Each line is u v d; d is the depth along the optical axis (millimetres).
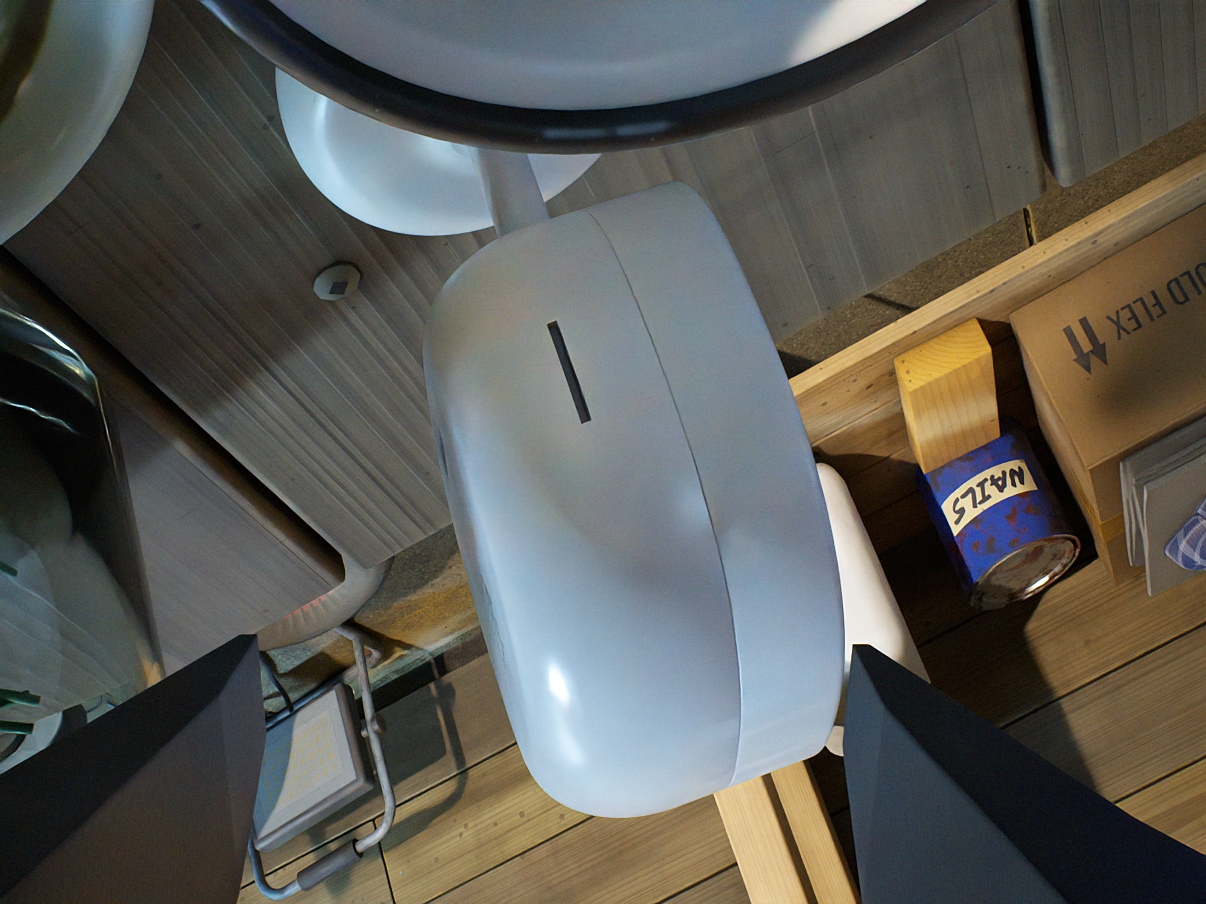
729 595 167
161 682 135
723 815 1449
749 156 275
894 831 132
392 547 329
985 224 314
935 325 1647
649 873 1963
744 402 169
